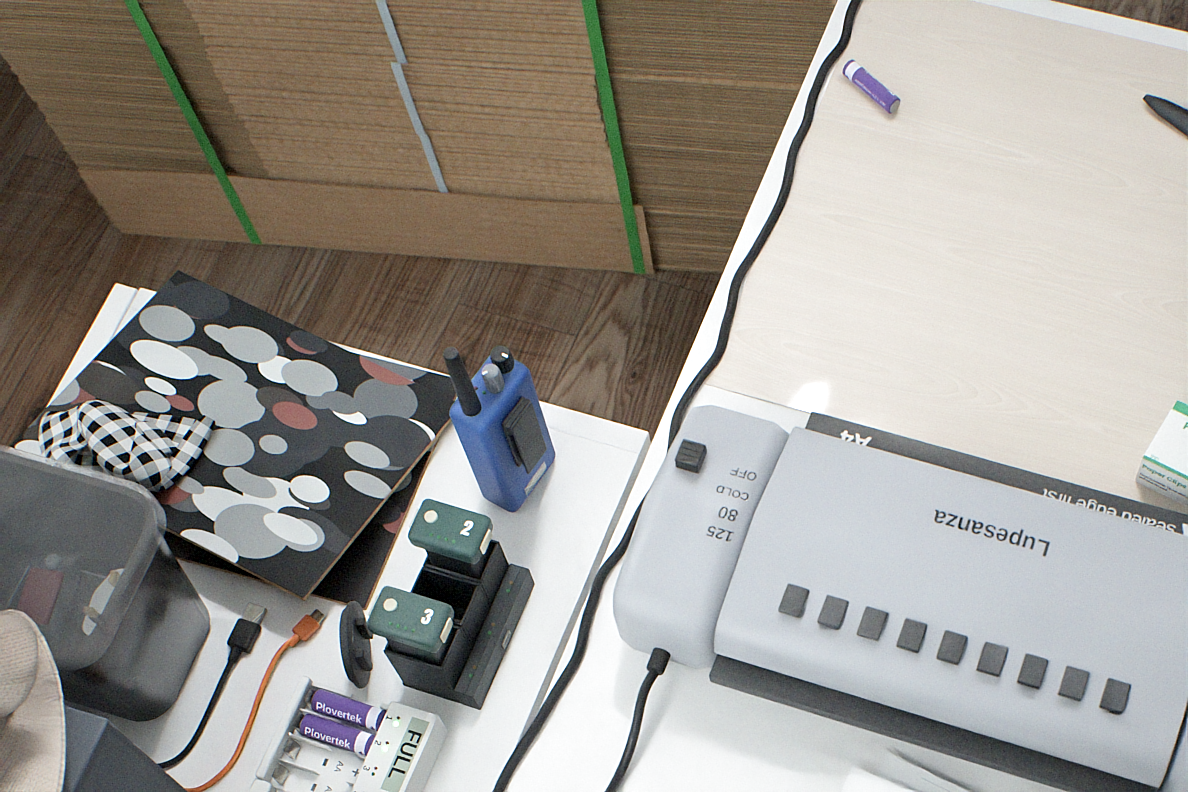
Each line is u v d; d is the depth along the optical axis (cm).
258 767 102.9
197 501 108.6
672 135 173.0
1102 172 100.4
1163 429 91.6
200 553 110.3
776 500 86.3
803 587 84.9
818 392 96.3
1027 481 90.0
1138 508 89.1
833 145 102.1
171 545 110.6
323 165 185.6
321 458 110.4
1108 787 83.9
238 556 106.8
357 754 104.3
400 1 160.2
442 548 100.4
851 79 103.0
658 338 192.7
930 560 84.5
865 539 85.1
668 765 89.1
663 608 85.7
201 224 197.3
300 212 192.6
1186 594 83.6
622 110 170.6
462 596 105.7
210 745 106.1
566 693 90.8
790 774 88.6
